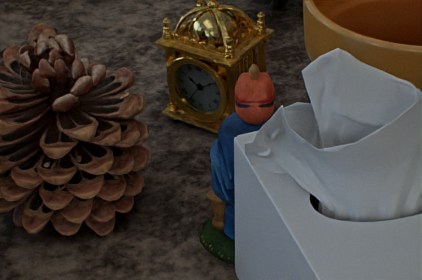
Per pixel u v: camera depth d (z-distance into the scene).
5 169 0.491
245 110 0.444
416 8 0.572
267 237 0.360
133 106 0.498
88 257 0.514
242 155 0.373
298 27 0.738
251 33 0.590
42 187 0.502
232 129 0.460
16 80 0.506
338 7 0.557
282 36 0.727
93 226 0.525
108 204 0.520
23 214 0.513
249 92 0.442
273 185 0.352
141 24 0.756
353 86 0.317
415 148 0.319
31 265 0.511
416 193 0.332
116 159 0.508
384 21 0.576
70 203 0.508
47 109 0.494
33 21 0.770
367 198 0.329
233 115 0.464
